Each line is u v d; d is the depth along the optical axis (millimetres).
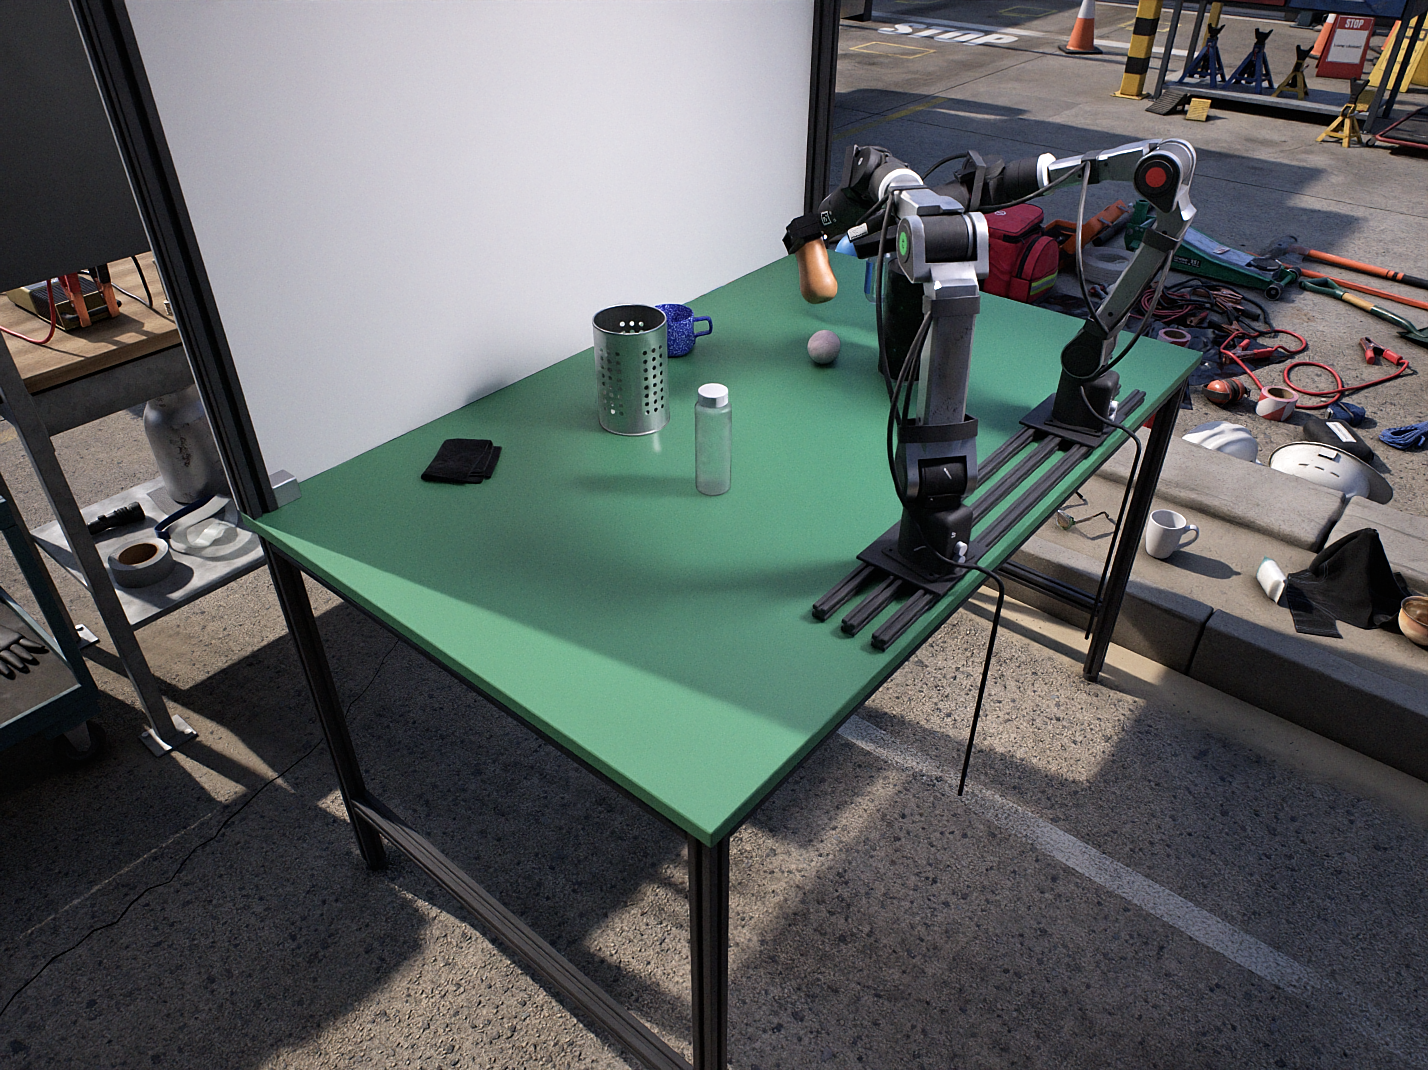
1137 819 2077
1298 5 6229
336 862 1996
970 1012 1748
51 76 1628
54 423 1902
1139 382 1830
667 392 1685
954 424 1250
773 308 2098
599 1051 1694
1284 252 4590
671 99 1868
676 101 1880
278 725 2292
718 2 1868
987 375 1853
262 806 2107
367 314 1545
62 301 1923
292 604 1587
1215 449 3021
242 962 1825
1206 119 6600
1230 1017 1740
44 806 2108
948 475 1276
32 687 2107
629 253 1936
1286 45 8568
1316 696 2225
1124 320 1539
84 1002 1764
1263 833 2049
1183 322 4034
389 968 1815
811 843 2031
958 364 1213
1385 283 4368
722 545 1432
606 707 1177
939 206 1204
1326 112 6404
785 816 2085
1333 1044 1702
